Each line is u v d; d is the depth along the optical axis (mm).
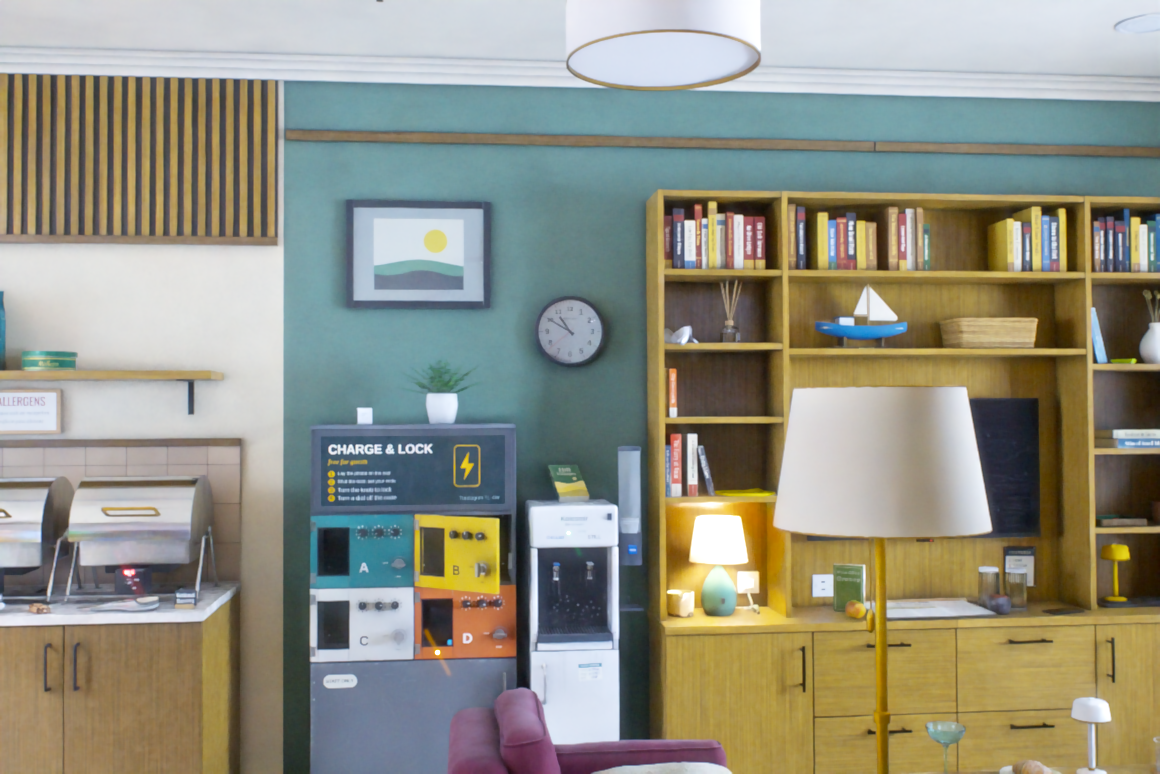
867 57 4523
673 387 4382
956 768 4320
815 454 1992
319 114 4513
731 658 4242
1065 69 4695
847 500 1936
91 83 4405
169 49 4379
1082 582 4569
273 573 4451
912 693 4310
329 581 4157
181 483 4053
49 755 3701
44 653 3671
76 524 3919
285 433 4469
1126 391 4815
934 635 4324
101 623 3719
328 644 4419
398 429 4196
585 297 4604
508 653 4217
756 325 4658
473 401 4547
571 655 4201
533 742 2728
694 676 4226
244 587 4438
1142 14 4047
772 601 4563
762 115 4699
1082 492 4568
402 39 4277
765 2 3910
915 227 4532
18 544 3935
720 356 4639
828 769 4269
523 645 4544
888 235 4515
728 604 4412
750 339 4654
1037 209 4574
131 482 4044
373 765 4156
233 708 4292
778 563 4477
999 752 4339
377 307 4491
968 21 4111
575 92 4621
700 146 4650
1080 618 4373
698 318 4634
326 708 4144
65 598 3933
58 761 3704
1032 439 4669
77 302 4400
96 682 3722
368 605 4169
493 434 4231
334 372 4494
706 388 4630
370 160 4529
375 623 4170
